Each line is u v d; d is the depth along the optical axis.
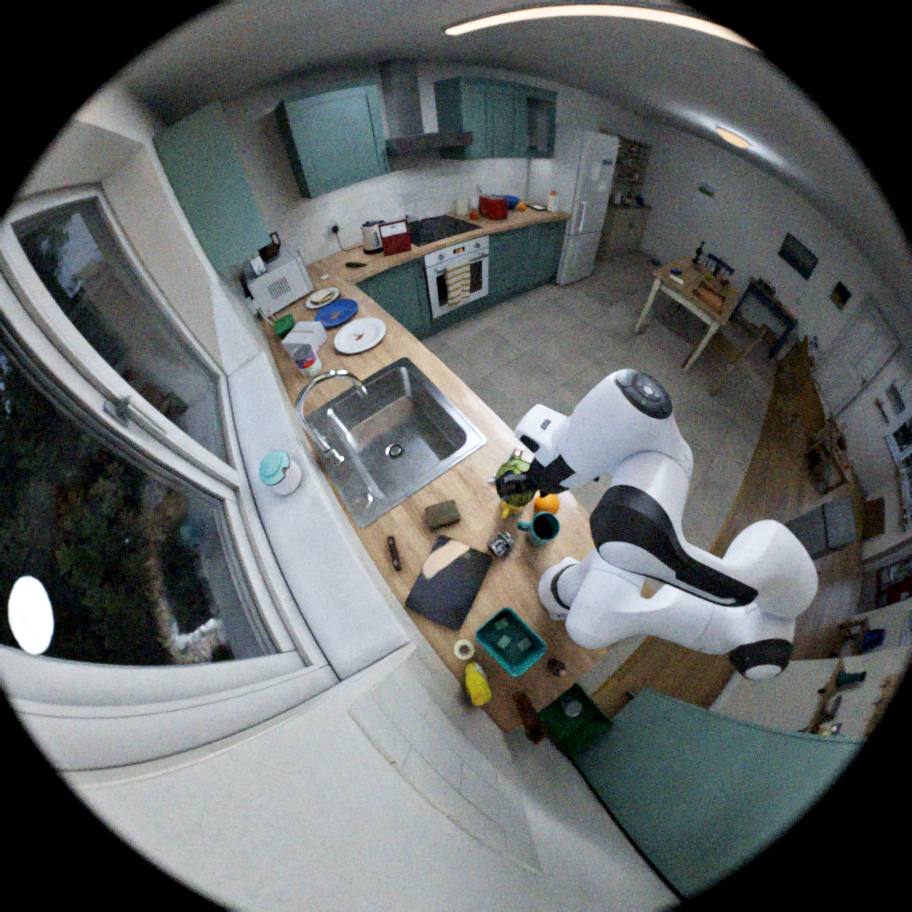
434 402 1.096
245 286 1.475
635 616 0.361
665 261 3.250
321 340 1.262
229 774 0.060
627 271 3.120
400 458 1.157
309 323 1.218
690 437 1.909
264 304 1.389
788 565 0.172
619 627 0.366
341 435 1.115
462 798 0.187
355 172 1.197
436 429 1.209
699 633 0.305
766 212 1.240
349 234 1.779
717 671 1.065
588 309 2.665
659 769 0.459
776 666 0.153
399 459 1.156
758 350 2.420
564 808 0.311
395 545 0.819
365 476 1.014
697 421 1.973
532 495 0.549
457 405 1.050
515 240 2.084
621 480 0.275
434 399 1.078
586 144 1.352
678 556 0.214
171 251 0.487
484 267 2.108
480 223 1.903
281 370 1.227
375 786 0.140
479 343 2.463
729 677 1.006
